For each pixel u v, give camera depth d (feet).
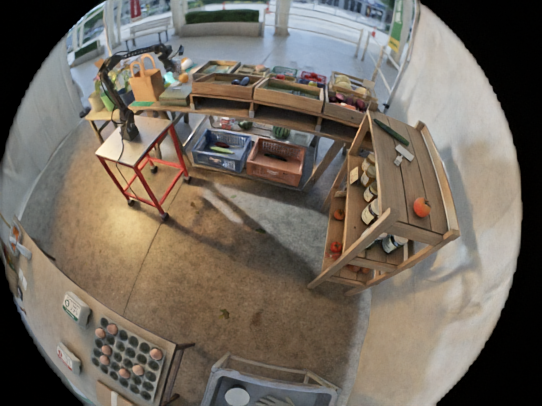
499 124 1.004
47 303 1.914
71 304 1.855
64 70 5.147
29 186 5.711
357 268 3.603
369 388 2.598
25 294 1.782
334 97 3.911
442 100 2.551
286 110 4.213
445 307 1.878
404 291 3.058
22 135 3.949
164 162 5.524
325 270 3.525
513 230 0.830
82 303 1.945
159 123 4.134
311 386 2.217
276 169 5.519
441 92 2.549
